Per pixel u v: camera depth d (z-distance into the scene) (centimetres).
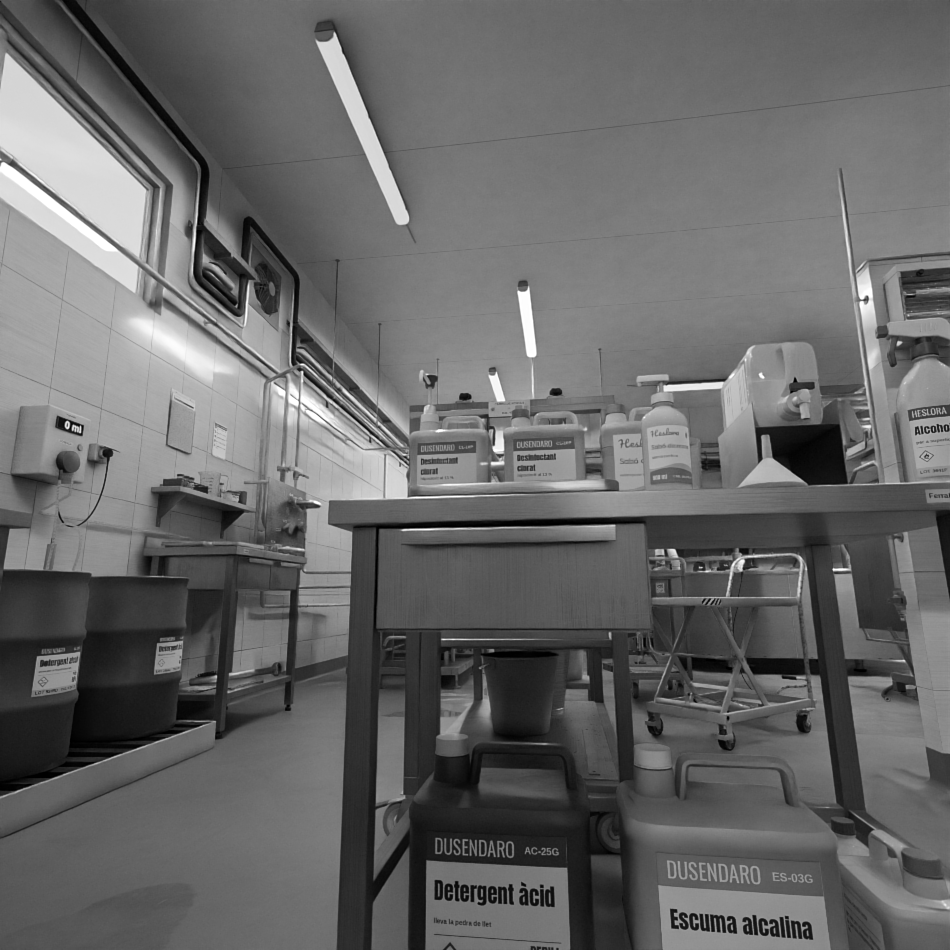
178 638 262.4
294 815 186.0
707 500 88.9
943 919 81.0
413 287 555.7
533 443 137.3
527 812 95.0
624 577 91.2
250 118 363.2
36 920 127.8
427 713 139.5
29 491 249.8
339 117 362.3
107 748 227.6
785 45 319.4
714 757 99.1
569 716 245.8
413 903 95.4
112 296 300.0
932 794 205.6
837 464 118.9
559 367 747.9
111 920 126.9
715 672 545.5
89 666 242.9
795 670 561.5
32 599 196.6
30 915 129.9
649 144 385.2
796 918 83.9
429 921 93.8
